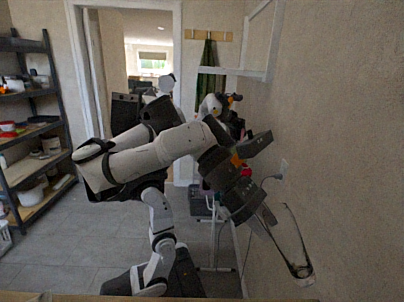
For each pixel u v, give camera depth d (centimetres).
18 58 203.4
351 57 51.7
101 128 255.8
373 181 43.6
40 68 213.2
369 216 44.2
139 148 44.9
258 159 129.9
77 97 226.1
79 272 154.3
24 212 192.2
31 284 143.3
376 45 44.2
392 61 40.2
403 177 37.1
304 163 73.1
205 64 204.7
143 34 715.1
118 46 406.6
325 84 62.4
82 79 217.7
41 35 201.0
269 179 108.3
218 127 46.6
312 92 69.6
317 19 68.0
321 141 63.3
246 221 41.8
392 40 40.3
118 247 177.8
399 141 38.2
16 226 177.4
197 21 199.2
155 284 117.6
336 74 57.3
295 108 81.9
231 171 41.4
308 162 70.4
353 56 51.0
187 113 235.9
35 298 55.2
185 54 211.0
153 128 59.4
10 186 168.3
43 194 219.9
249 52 167.0
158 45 1141.4
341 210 53.0
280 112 97.3
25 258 161.6
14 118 205.0
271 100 110.5
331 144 58.4
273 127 105.8
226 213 96.0
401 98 38.1
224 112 104.4
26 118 219.7
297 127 79.6
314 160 66.8
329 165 58.9
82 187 256.5
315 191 65.3
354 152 49.5
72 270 155.4
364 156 46.3
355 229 47.9
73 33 200.2
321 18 65.7
